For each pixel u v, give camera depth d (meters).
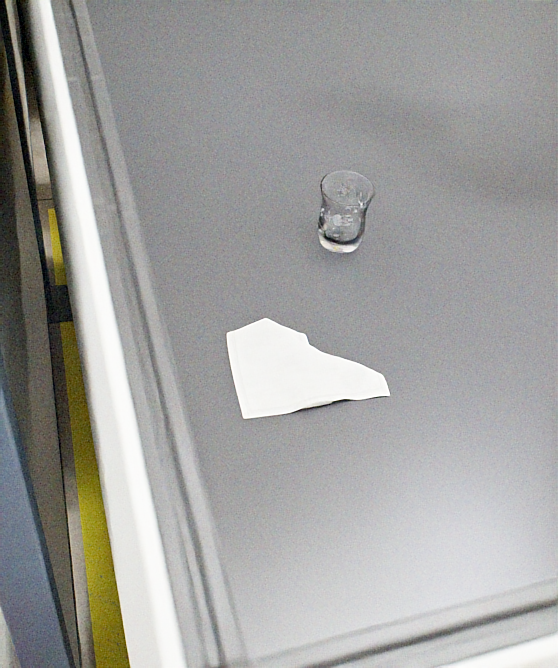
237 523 1.007
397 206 1.427
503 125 1.630
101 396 0.492
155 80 1.548
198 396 1.115
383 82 1.661
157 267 1.252
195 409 1.102
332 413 1.132
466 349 1.243
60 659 1.009
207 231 1.317
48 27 0.511
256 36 1.695
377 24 1.799
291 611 0.949
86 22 0.521
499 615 0.315
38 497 1.047
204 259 1.277
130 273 0.401
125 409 0.346
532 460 1.134
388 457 1.101
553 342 1.280
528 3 1.967
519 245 1.411
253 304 1.234
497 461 1.124
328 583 0.977
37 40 0.725
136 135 1.439
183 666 0.286
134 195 1.343
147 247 1.275
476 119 1.629
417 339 1.241
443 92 1.671
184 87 1.548
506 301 1.321
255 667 0.288
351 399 1.152
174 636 0.291
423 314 1.275
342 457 1.090
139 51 1.599
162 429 0.348
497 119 1.640
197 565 0.313
